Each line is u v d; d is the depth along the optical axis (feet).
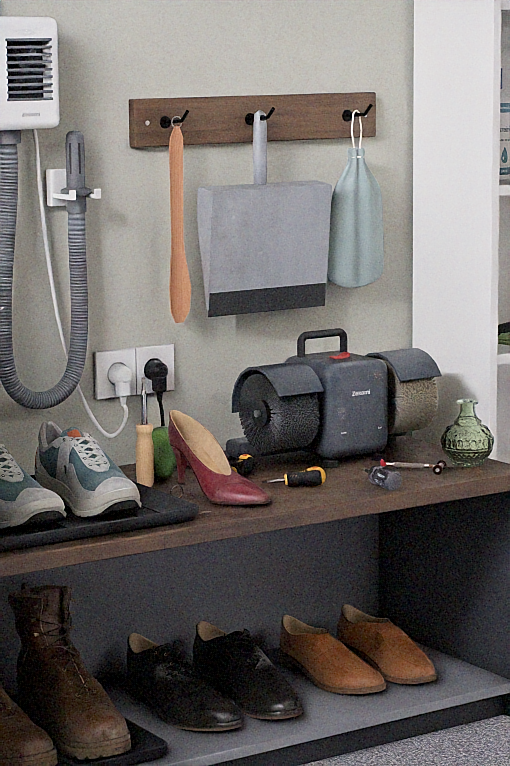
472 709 11.151
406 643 11.336
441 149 11.704
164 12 10.928
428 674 11.085
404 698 10.905
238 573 11.606
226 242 11.034
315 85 11.540
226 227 11.011
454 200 11.651
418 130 11.870
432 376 11.277
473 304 11.601
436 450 11.473
